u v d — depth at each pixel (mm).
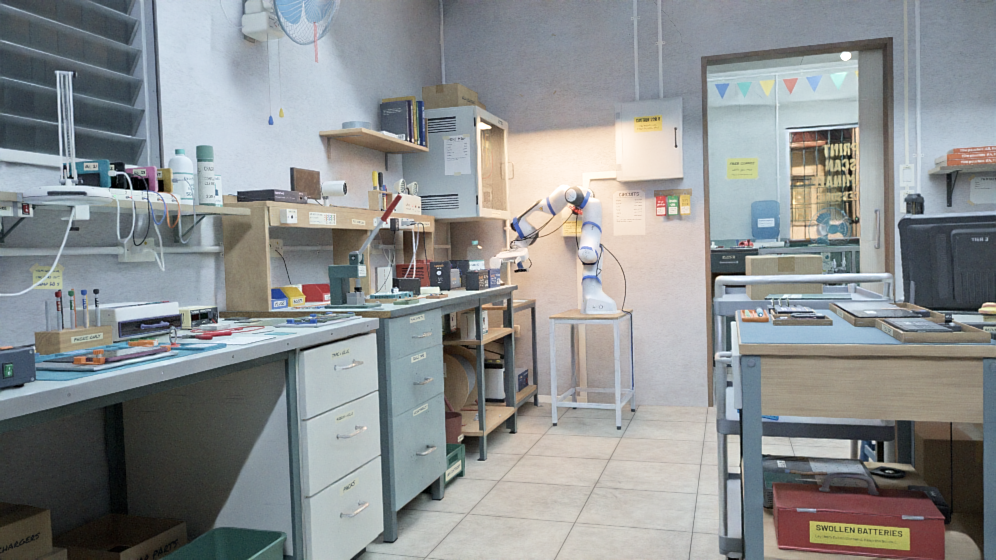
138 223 2295
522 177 4676
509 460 3416
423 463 2699
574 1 4526
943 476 2020
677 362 4445
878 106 4179
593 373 4600
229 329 2149
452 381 3610
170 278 2422
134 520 2051
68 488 2036
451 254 4843
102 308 1908
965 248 2000
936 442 2021
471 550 2404
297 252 3138
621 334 4537
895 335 1220
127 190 2020
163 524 2018
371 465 2336
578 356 4623
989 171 3917
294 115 3134
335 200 3449
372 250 3737
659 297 4458
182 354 1601
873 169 4202
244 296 2607
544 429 3981
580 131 4553
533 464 3341
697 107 4342
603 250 4194
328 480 2086
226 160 2703
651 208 4448
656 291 4462
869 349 1178
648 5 4397
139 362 1496
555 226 4628
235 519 2068
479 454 3533
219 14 2680
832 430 1917
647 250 4466
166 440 2126
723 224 7687
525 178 4671
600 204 4107
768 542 1304
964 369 1146
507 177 4557
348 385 2205
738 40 4257
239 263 2607
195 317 2191
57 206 1899
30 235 1939
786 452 3406
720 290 1982
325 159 3370
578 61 4536
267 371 2014
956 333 1152
